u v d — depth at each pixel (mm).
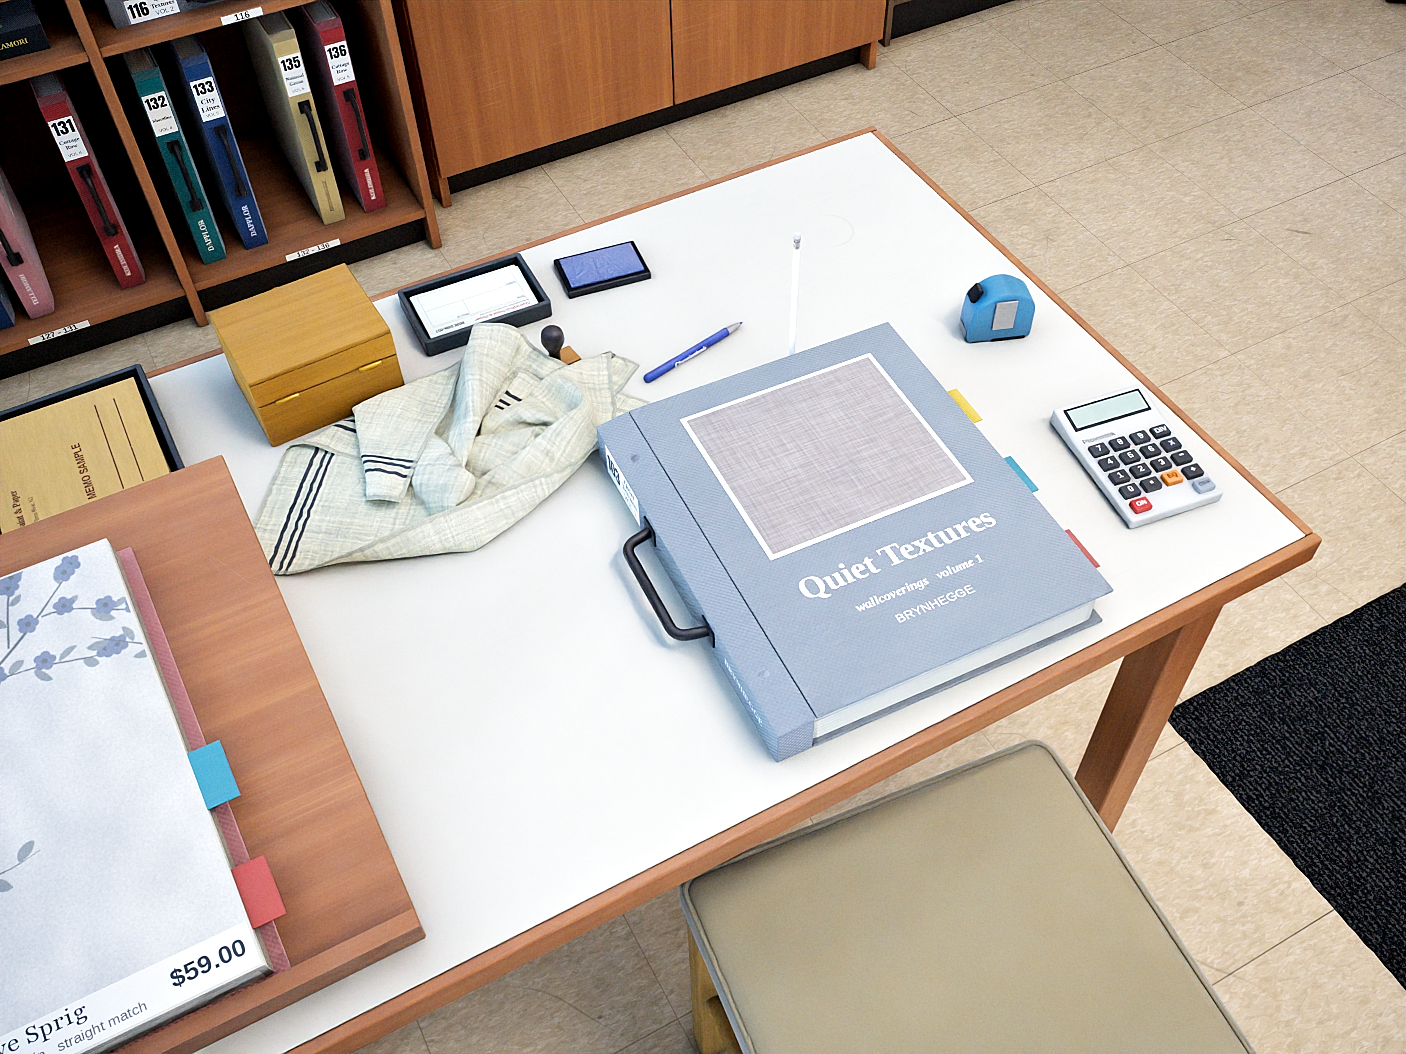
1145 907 1348
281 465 1366
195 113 2470
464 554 1290
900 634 1163
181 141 2406
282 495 1340
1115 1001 1282
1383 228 2784
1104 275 2700
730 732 1160
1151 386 1424
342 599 1257
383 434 1368
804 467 1288
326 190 2623
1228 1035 1263
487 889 1070
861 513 1250
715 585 1203
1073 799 1423
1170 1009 1276
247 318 1372
